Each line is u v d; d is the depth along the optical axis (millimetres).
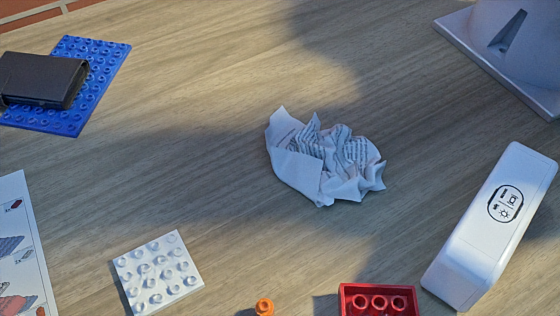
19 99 515
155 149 499
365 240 433
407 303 391
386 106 539
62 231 438
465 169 484
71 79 518
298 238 435
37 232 437
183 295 395
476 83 563
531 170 382
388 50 600
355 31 624
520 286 407
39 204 457
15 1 634
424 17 643
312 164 468
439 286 372
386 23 634
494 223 352
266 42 609
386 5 660
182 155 494
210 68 578
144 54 594
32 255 423
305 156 471
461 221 354
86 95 534
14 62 535
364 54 595
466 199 461
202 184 471
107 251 426
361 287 383
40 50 598
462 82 564
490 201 364
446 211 453
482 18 568
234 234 437
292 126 512
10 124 514
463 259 338
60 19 638
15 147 500
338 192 445
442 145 503
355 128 518
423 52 598
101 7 655
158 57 590
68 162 488
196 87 557
